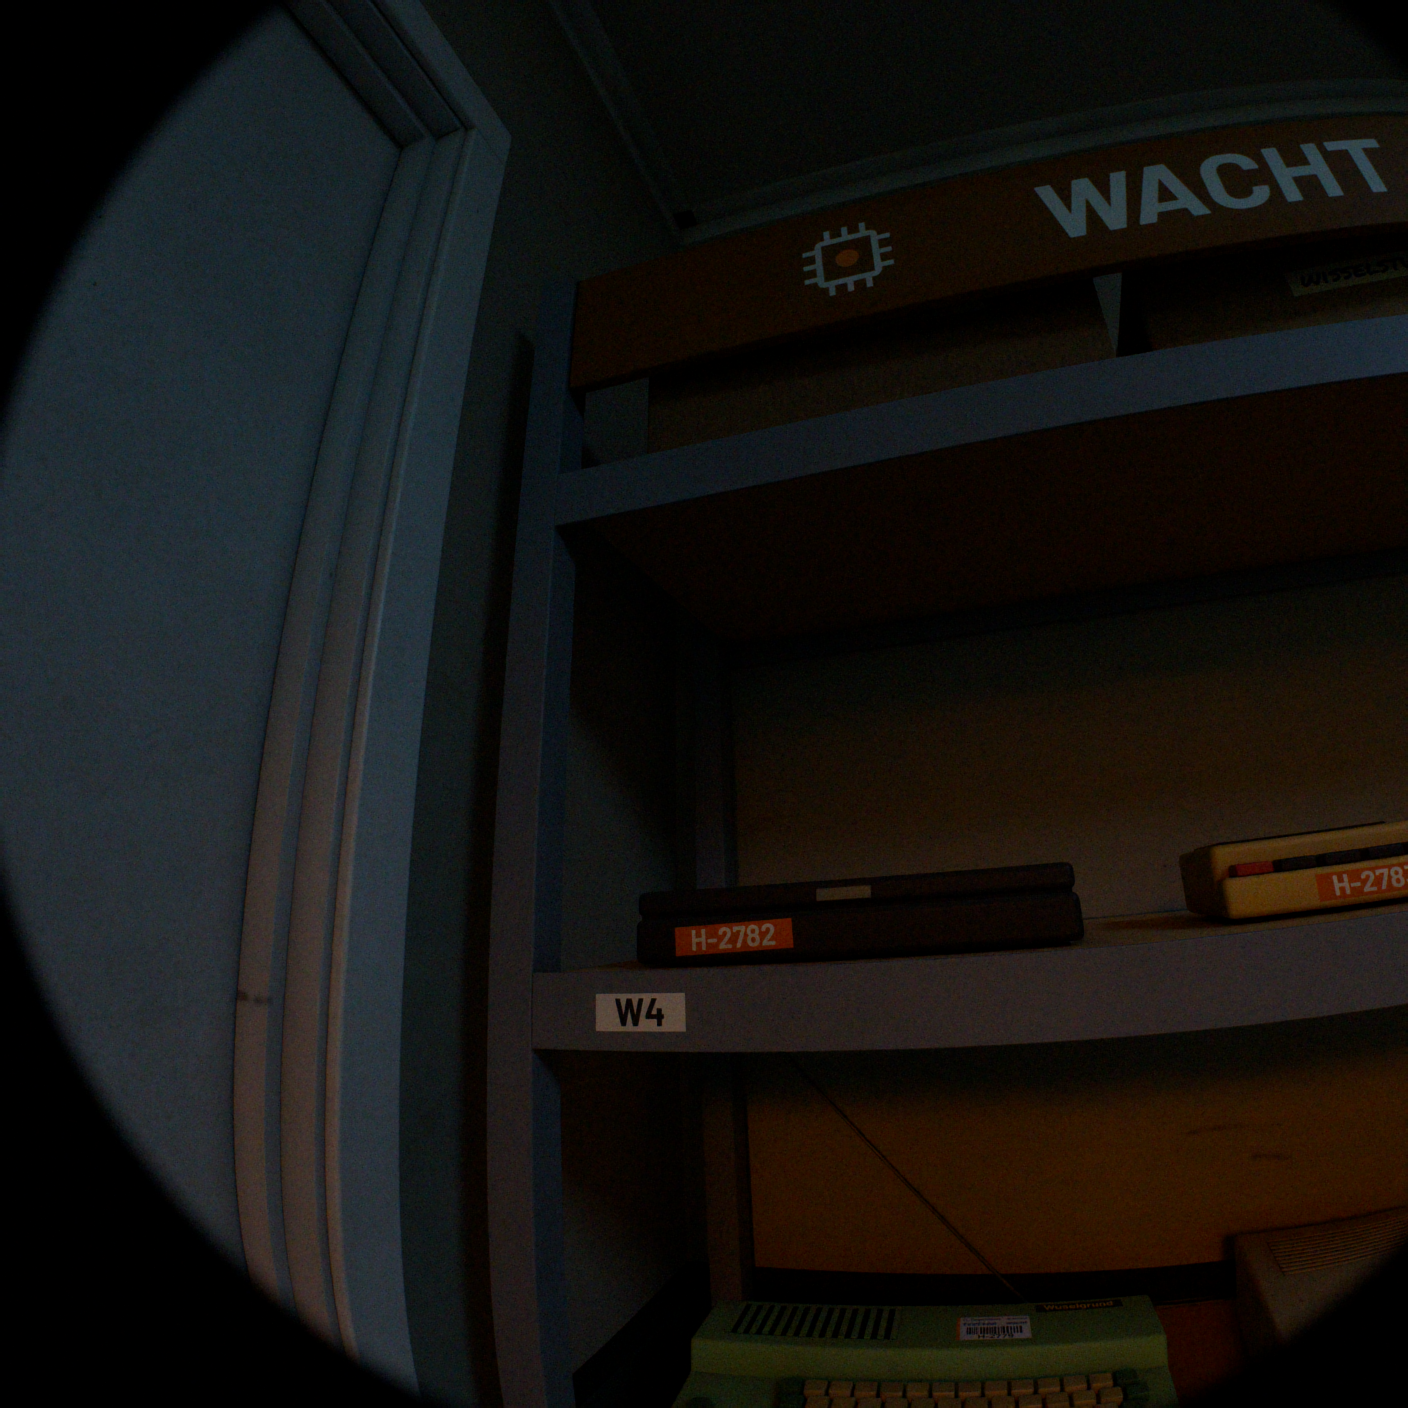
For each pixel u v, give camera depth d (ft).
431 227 1.897
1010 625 2.761
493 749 1.892
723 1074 2.431
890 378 1.883
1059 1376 1.494
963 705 2.774
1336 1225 1.749
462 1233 1.459
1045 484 1.971
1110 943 1.383
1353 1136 2.017
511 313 2.237
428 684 1.691
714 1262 2.242
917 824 2.683
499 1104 1.428
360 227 1.852
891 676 2.881
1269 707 2.491
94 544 1.123
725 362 2.020
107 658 1.130
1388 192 1.555
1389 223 1.534
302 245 1.648
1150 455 1.858
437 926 1.595
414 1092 1.431
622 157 3.299
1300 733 2.437
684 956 1.558
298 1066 1.226
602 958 2.247
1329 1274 1.481
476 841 1.774
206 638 1.332
